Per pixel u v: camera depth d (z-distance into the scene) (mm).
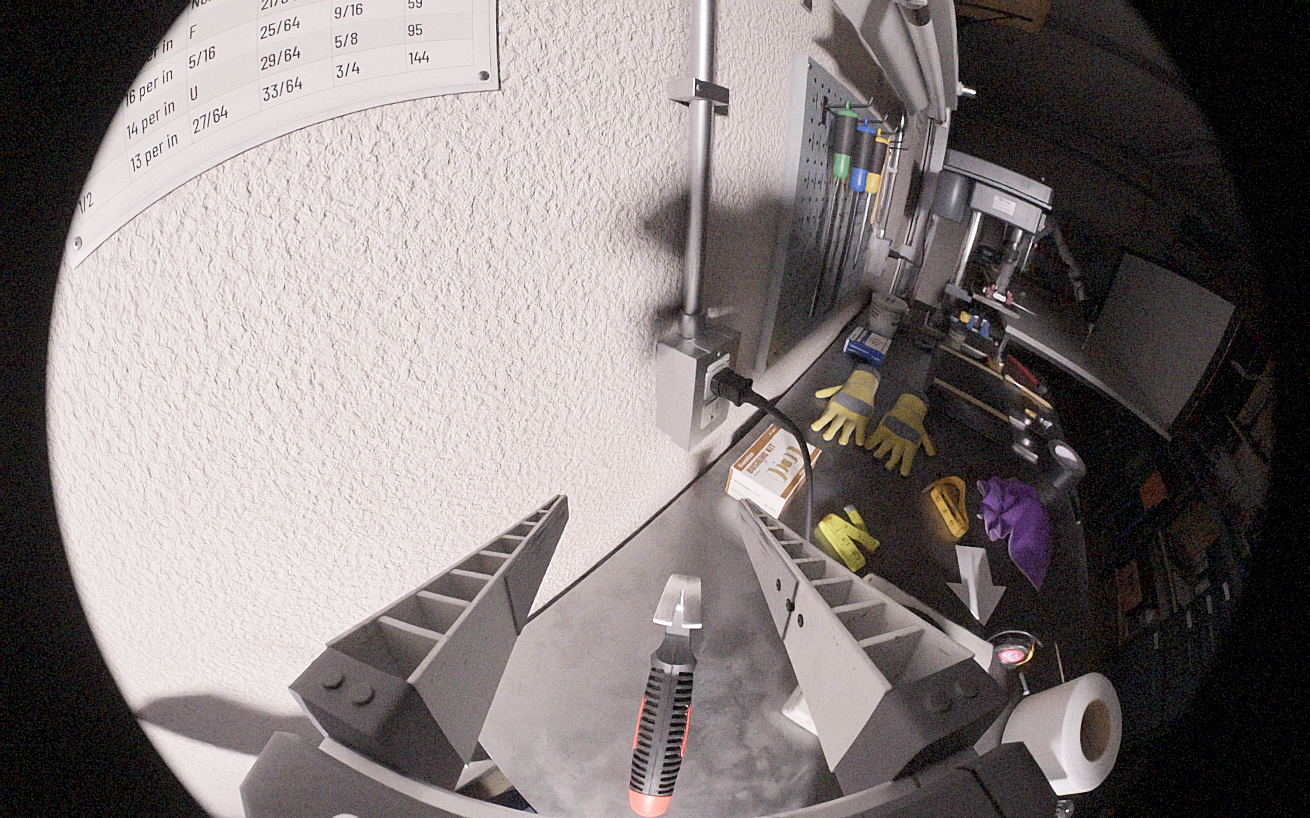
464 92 107
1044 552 336
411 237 129
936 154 1067
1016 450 543
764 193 330
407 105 93
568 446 287
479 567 82
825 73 271
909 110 452
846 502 485
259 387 93
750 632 345
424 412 175
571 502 325
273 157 61
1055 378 2427
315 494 132
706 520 471
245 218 63
